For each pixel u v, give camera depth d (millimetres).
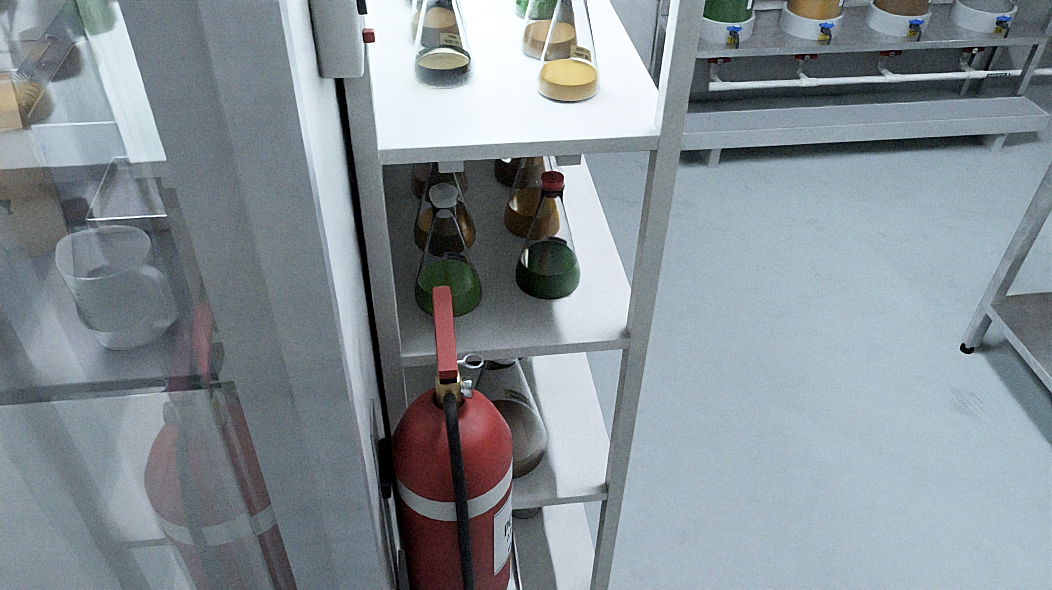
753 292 2712
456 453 989
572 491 1483
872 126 3221
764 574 1946
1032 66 3341
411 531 1132
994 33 3275
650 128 1016
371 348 1155
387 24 1231
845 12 3403
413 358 1197
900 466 2191
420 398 1075
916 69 3741
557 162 1069
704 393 2373
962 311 2662
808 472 2171
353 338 899
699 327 2581
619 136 1000
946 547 2010
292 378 742
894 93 3784
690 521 2051
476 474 1039
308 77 677
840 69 3689
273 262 656
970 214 3072
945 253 2890
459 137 991
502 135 996
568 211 1471
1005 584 1939
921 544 2015
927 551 2001
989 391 2401
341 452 817
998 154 3399
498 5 1293
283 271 663
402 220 1441
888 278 2781
